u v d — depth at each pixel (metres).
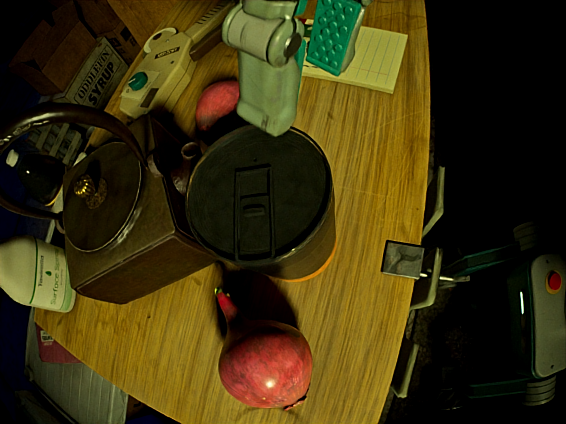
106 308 0.296
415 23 0.356
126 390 0.258
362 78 0.326
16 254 0.228
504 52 1.173
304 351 0.203
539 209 0.905
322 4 0.092
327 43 0.105
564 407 0.602
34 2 2.608
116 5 0.653
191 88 0.383
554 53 1.121
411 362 0.280
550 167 0.943
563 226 0.752
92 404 0.514
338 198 0.290
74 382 0.540
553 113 1.013
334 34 0.100
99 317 0.294
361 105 0.321
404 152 0.293
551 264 0.448
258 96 0.083
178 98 0.378
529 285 0.459
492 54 1.180
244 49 0.067
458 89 1.143
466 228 0.951
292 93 0.085
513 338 0.498
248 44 0.064
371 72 0.327
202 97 0.277
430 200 0.366
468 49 1.213
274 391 0.181
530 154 0.981
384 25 0.363
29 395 0.502
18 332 1.156
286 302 0.266
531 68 1.114
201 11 0.459
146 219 0.206
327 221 0.171
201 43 0.374
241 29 0.063
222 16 0.399
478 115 1.084
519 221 0.912
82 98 1.314
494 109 1.079
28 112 0.118
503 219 0.929
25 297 0.229
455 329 0.846
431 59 1.224
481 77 1.144
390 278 0.255
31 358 0.584
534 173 0.953
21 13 2.473
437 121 1.109
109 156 0.227
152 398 0.251
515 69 1.128
